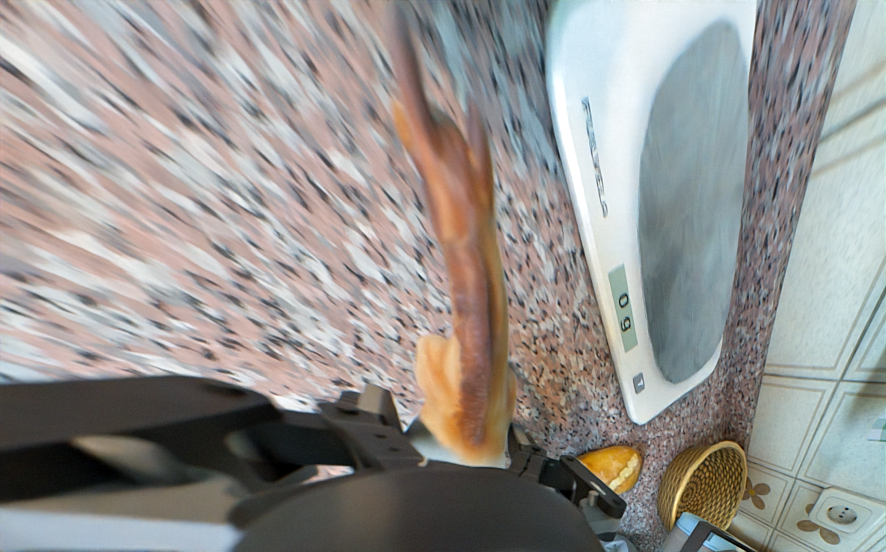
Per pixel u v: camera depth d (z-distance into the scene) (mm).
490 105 159
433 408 123
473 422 119
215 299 146
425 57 146
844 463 345
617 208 191
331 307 159
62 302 137
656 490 431
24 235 130
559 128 166
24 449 53
